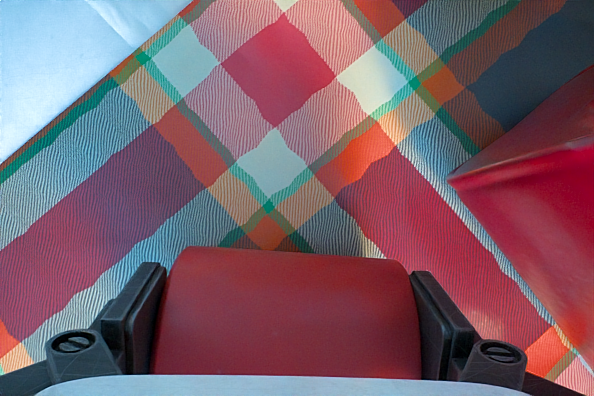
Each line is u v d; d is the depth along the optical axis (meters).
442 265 0.201
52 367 0.100
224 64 0.202
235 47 0.201
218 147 0.203
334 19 0.205
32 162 0.201
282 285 0.145
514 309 0.204
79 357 0.104
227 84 0.202
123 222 0.201
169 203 0.202
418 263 0.200
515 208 0.154
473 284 0.202
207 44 0.202
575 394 0.109
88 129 0.202
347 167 0.201
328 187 0.201
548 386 0.112
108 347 0.117
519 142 0.156
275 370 0.133
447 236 0.203
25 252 0.200
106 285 0.200
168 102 0.203
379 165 0.203
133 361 0.120
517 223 0.159
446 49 0.206
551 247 0.152
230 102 0.202
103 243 0.200
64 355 0.104
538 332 0.204
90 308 0.200
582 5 0.208
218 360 0.133
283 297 0.142
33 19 0.203
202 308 0.138
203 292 0.141
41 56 0.203
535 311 0.204
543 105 0.190
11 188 0.200
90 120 0.202
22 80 0.202
